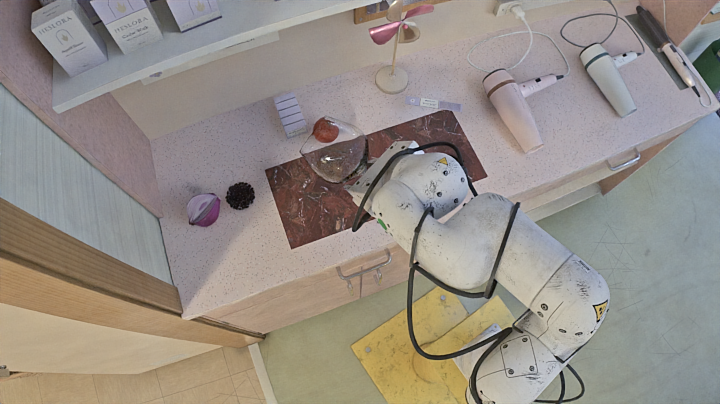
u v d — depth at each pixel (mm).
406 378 1551
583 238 1756
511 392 436
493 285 495
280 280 857
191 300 841
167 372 1567
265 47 862
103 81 538
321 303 1364
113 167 704
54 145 540
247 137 979
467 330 910
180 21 544
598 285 393
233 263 870
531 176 937
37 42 517
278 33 840
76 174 587
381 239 887
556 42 1088
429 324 1625
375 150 961
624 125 990
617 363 1552
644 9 1158
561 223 1783
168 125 962
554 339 450
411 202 490
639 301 1645
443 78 1037
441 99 1013
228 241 888
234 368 1578
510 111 933
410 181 506
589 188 1738
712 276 1670
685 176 1865
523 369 441
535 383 438
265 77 949
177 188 934
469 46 1076
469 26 1043
